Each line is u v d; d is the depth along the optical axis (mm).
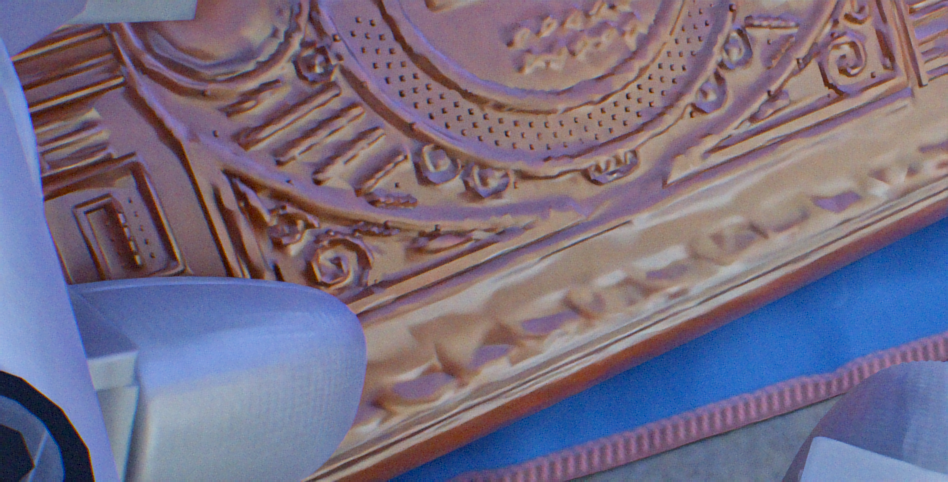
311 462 205
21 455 76
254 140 216
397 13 224
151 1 163
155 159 211
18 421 77
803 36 253
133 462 184
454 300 230
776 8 251
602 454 247
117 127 209
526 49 233
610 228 240
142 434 183
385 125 225
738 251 250
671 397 254
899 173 264
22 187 88
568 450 246
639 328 245
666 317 247
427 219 227
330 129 221
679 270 247
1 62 99
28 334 81
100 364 177
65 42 206
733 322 263
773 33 251
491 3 231
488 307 233
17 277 83
